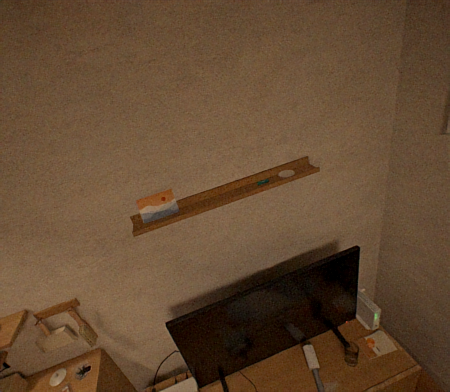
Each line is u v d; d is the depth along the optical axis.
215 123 0.944
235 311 1.071
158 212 1.001
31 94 0.757
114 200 0.965
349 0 0.886
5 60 0.708
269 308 1.124
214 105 0.915
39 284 1.030
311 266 1.087
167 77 0.836
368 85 1.048
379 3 0.918
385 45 0.993
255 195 1.129
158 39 0.784
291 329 1.240
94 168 0.896
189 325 1.031
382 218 1.427
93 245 1.021
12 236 0.919
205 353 1.138
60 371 1.182
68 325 1.156
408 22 0.961
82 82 0.779
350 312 1.319
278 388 1.223
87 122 0.829
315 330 1.302
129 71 0.800
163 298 1.242
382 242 1.493
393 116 1.148
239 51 0.861
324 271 1.117
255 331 1.168
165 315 1.294
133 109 0.849
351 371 1.214
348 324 1.405
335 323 1.325
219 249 1.205
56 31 0.711
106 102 0.819
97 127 0.843
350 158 1.185
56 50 0.729
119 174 0.928
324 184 1.209
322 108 1.036
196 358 1.136
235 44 0.848
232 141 0.992
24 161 0.827
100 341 1.250
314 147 1.105
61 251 0.995
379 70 1.032
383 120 1.143
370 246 1.505
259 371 1.305
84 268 1.054
